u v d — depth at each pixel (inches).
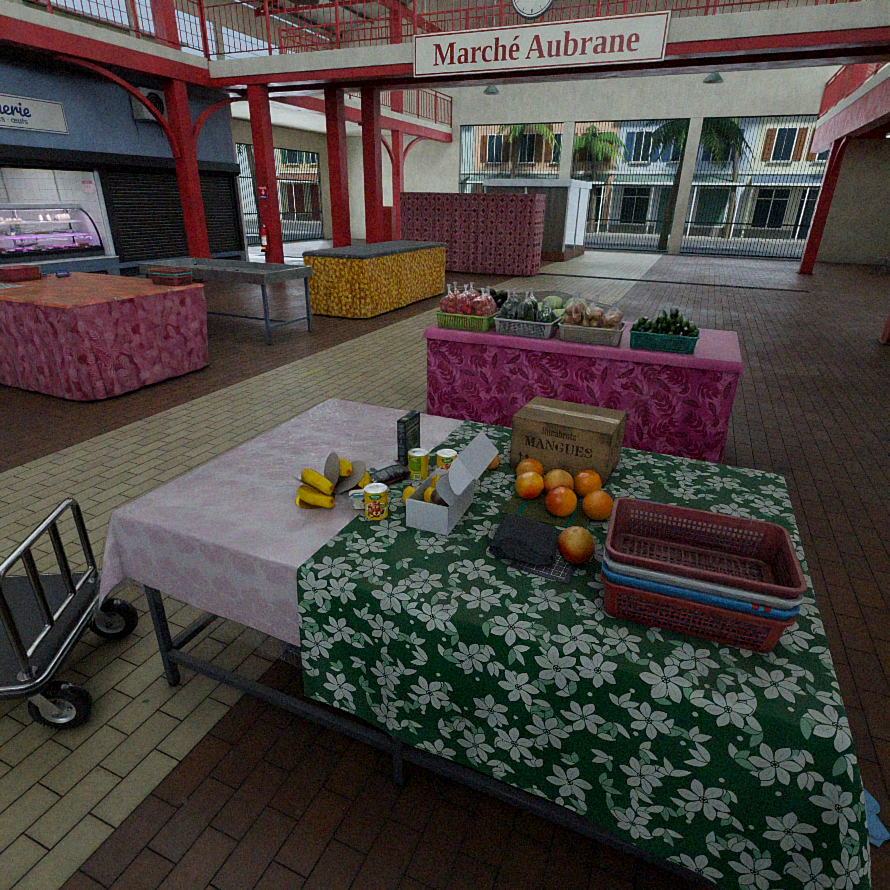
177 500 77.51
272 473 85.50
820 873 48.41
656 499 79.93
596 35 342.85
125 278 247.19
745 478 86.50
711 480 85.66
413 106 890.02
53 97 392.73
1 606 69.63
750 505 78.82
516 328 159.31
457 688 59.52
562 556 64.59
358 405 113.93
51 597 89.02
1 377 217.53
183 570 72.81
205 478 83.63
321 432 100.62
